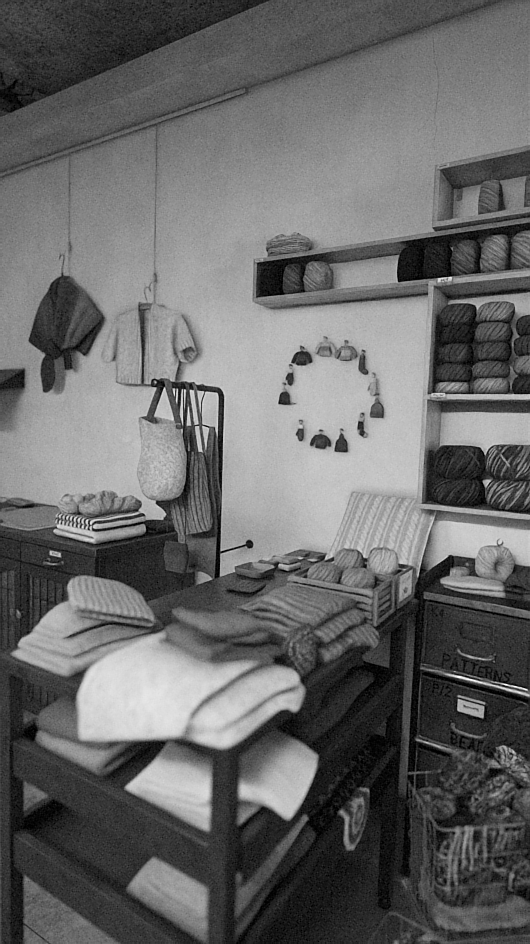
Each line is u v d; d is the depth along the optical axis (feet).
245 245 8.907
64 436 11.449
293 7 7.141
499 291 6.923
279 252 8.090
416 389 7.580
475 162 6.447
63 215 11.126
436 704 6.329
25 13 8.684
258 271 8.252
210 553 7.889
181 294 9.645
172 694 3.382
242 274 8.965
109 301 10.572
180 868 3.574
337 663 4.504
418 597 6.364
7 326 12.264
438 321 7.023
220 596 6.141
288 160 8.427
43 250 11.500
